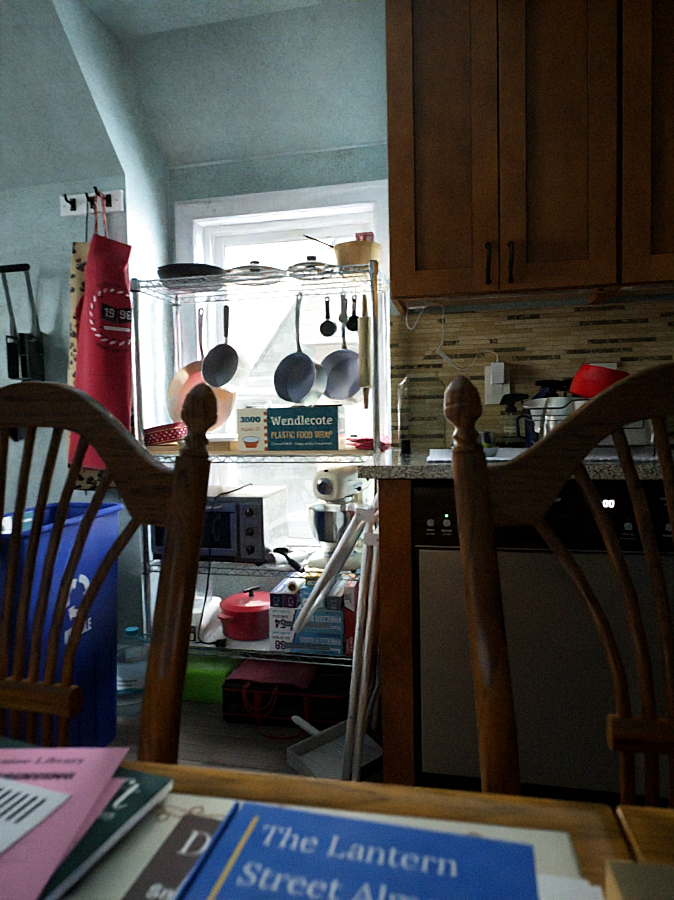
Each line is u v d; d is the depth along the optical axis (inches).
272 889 12.18
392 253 67.51
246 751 73.37
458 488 24.11
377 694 73.93
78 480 90.25
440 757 58.08
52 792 17.31
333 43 84.71
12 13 75.36
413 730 58.50
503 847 13.21
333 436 81.67
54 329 93.80
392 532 57.73
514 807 17.13
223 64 88.72
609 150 62.02
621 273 62.71
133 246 91.60
